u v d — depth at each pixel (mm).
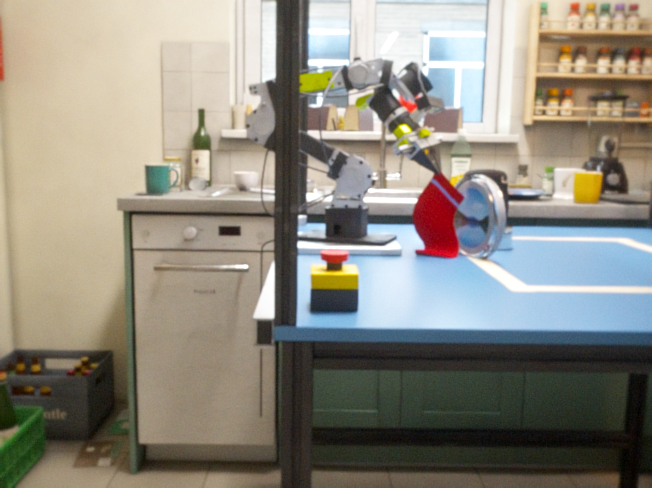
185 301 2005
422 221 1411
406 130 1336
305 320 844
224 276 1994
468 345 832
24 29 2456
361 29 2608
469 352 844
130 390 2043
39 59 2473
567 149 2522
